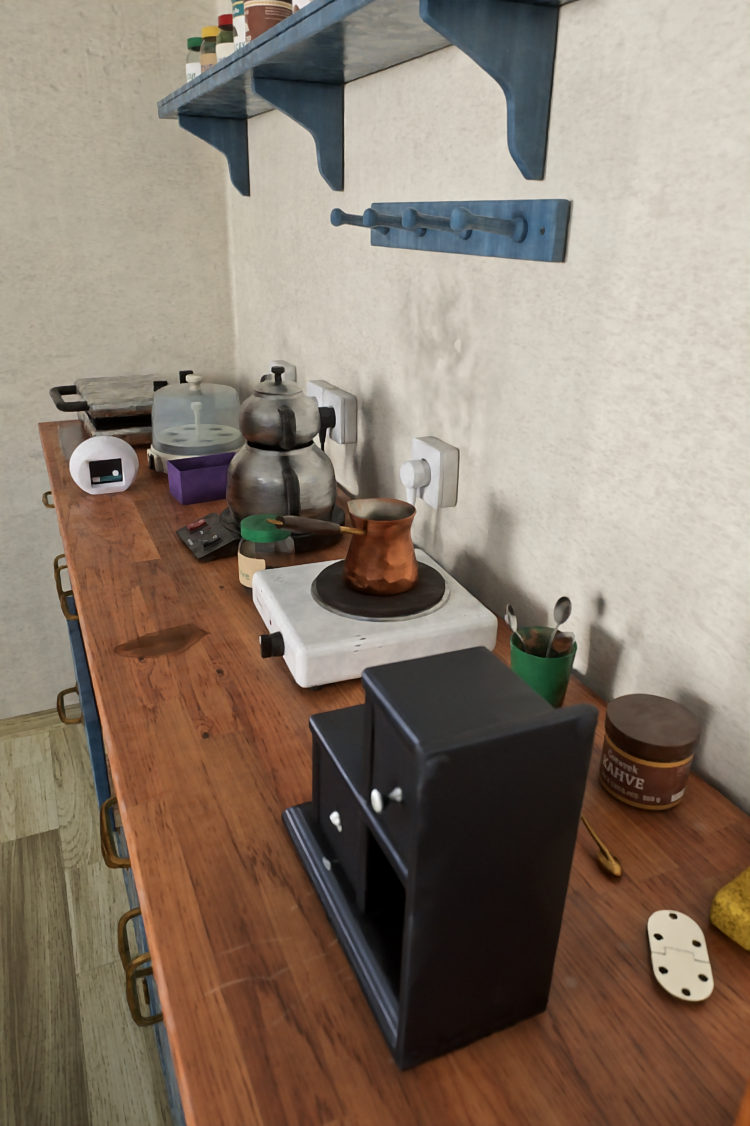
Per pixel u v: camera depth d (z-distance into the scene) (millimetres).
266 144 1612
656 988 524
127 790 695
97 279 1862
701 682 727
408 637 849
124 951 868
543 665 773
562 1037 492
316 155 1379
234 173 1727
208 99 1415
